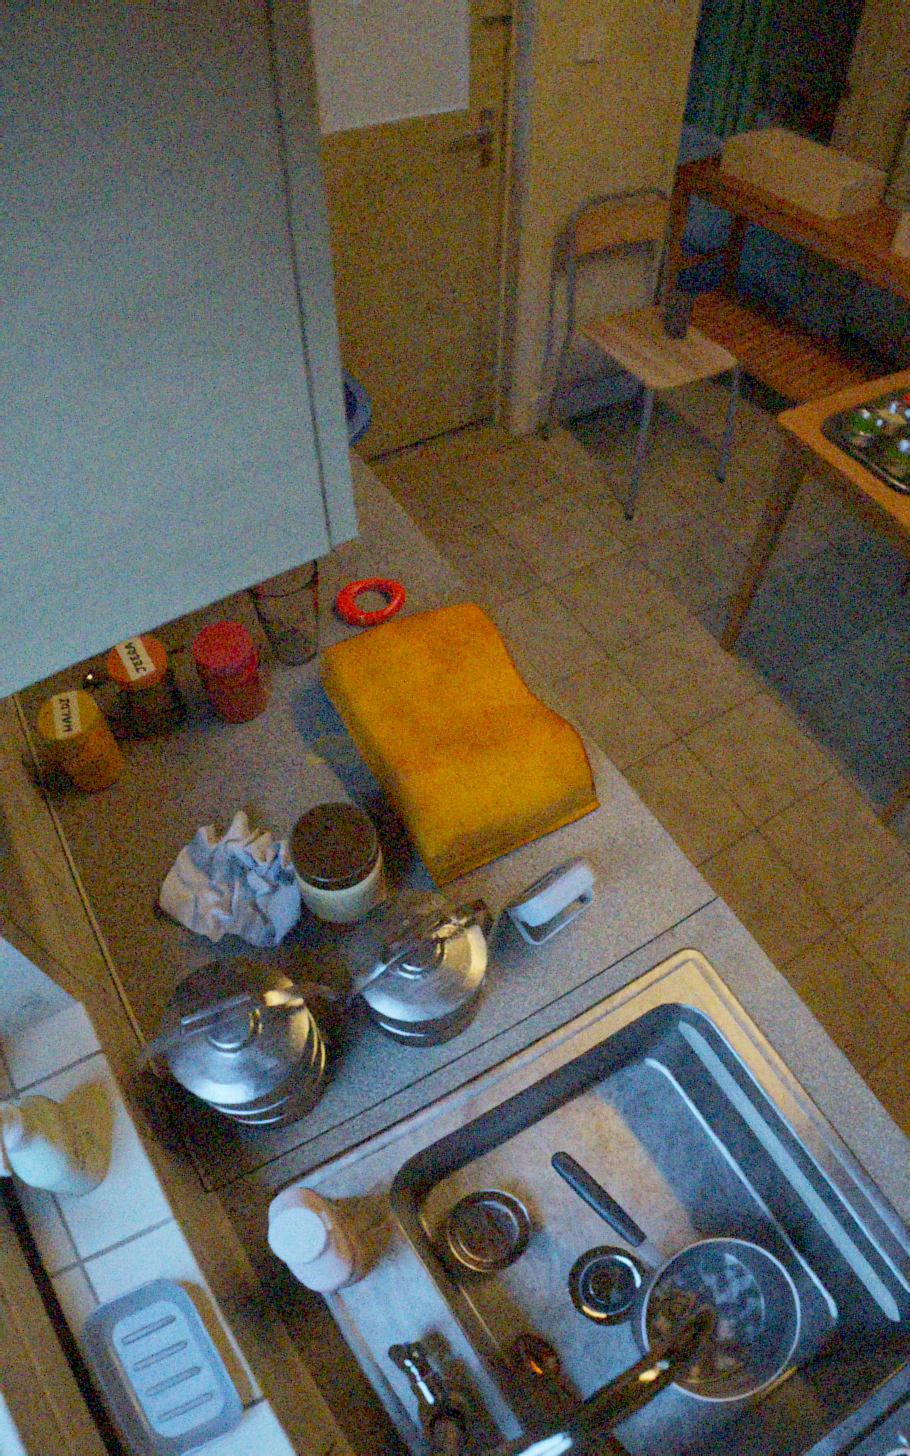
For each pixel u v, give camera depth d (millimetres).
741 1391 715
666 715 2190
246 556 479
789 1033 847
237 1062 668
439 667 1021
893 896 1903
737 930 913
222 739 1047
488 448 2788
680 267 2856
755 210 2402
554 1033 847
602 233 2266
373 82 1813
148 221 310
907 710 2210
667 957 895
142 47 256
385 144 1942
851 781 2082
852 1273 774
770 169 2354
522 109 1964
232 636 994
